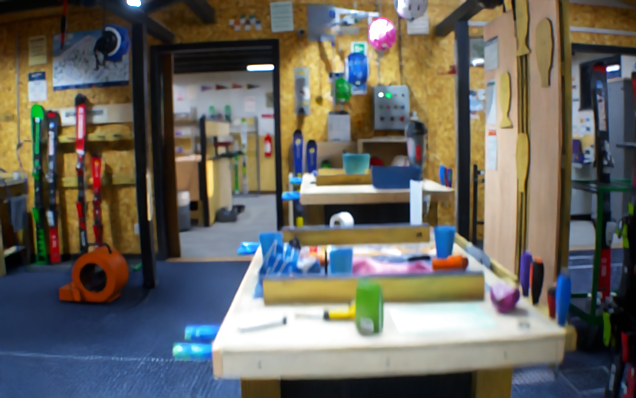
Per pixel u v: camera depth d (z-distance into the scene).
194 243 6.584
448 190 2.997
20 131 5.449
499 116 3.538
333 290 1.337
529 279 1.354
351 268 1.458
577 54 8.166
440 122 5.512
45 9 4.978
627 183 3.083
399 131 5.520
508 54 3.293
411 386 1.318
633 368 2.004
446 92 5.471
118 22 5.318
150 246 4.575
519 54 3.074
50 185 5.313
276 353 1.077
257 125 11.489
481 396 1.283
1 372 2.820
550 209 2.773
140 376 2.885
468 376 1.317
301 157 5.436
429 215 3.166
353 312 1.202
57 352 3.175
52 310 3.982
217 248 6.272
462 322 1.178
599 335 3.249
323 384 1.313
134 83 4.387
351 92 5.072
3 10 4.467
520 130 3.170
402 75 5.443
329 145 5.496
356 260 1.491
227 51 8.208
